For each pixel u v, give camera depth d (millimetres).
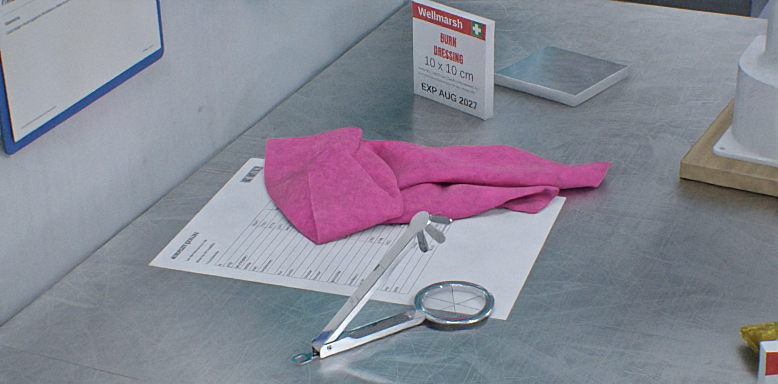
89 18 1197
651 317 1106
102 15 1213
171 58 1343
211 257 1201
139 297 1147
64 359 1071
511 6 1721
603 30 1646
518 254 1195
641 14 1689
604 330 1091
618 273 1166
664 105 1457
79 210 1248
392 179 1263
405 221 1239
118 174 1295
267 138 1406
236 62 1456
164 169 1365
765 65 1292
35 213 1191
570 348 1071
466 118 1439
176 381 1043
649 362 1052
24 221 1180
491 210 1265
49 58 1156
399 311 1121
